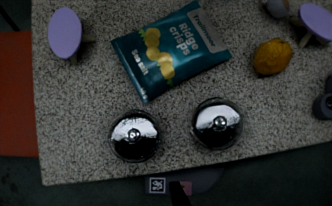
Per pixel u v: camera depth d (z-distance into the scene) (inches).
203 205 46.65
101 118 19.81
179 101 20.04
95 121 19.77
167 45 18.93
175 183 39.29
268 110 19.96
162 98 20.07
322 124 19.80
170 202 46.72
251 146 19.53
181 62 18.86
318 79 20.38
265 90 20.20
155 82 18.95
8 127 30.98
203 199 46.82
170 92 20.14
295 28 21.06
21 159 47.70
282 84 20.29
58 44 18.41
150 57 18.96
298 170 47.61
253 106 20.00
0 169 47.34
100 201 46.66
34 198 46.58
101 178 19.13
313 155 48.05
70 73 20.34
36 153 30.32
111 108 19.93
